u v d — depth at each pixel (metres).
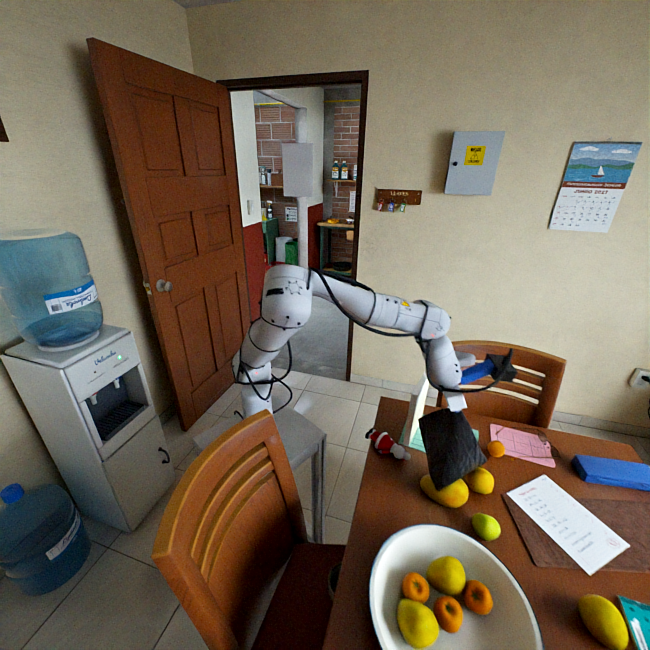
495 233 1.847
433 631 0.577
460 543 0.724
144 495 1.521
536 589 0.689
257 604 0.880
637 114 1.464
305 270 0.592
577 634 0.620
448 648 0.596
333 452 1.951
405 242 2.016
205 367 2.165
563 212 1.696
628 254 1.699
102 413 1.375
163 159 1.579
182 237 1.782
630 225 1.645
